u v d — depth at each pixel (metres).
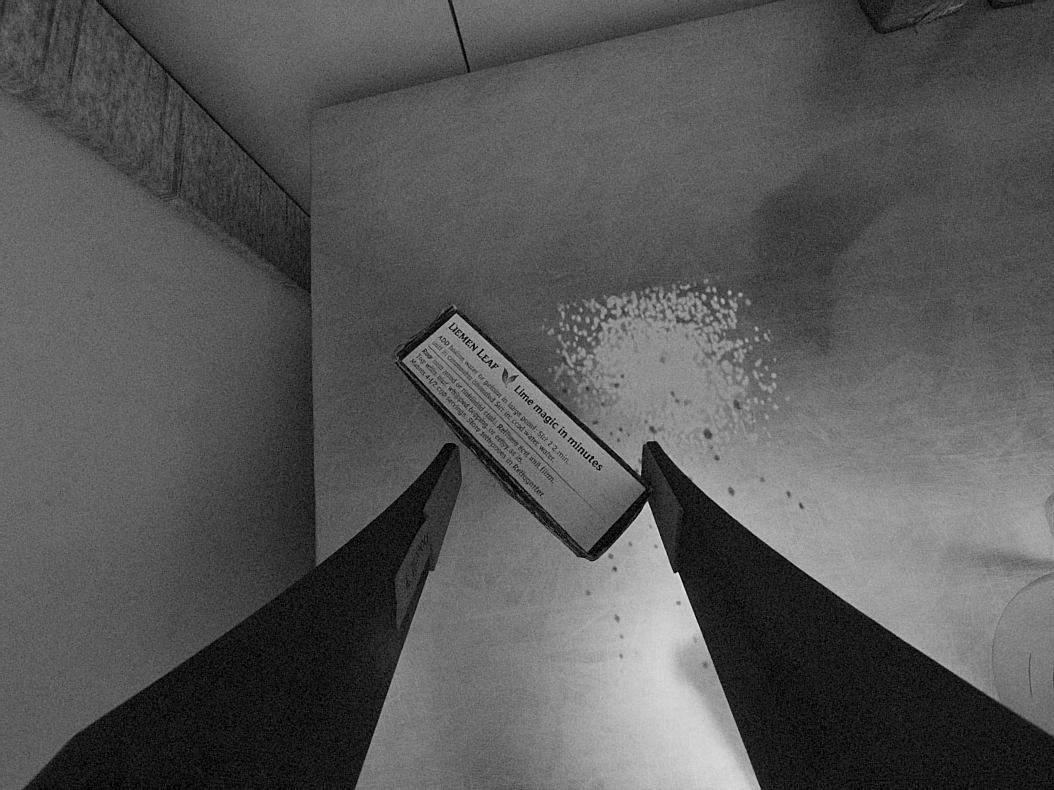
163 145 0.290
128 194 0.272
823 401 0.245
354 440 0.277
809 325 0.256
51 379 0.215
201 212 0.315
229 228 0.340
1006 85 0.275
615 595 0.237
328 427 0.282
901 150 0.274
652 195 0.290
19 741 0.180
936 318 0.248
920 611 0.216
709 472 0.245
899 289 0.254
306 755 0.053
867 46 0.295
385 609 0.079
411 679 0.240
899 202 0.266
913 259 0.257
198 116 0.326
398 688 0.240
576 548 0.117
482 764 0.226
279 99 0.350
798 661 0.060
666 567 0.236
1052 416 0.228
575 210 0.295
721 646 0.078
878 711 0.053
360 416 0.281
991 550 0.218
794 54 0.301
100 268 0.248
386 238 0.310
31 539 0.196
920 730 0.050
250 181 0.375
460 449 0.267
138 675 0.232
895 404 0.240
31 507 0.198
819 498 0.234
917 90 0.282
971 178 0.264
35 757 0.184
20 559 0.191
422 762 0.230
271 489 0.357
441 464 0.126
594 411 0.261
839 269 0.262
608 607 0.236
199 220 0.320
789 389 0.249
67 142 0.240
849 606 0.070
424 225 0.308
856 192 0.271
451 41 0.325
